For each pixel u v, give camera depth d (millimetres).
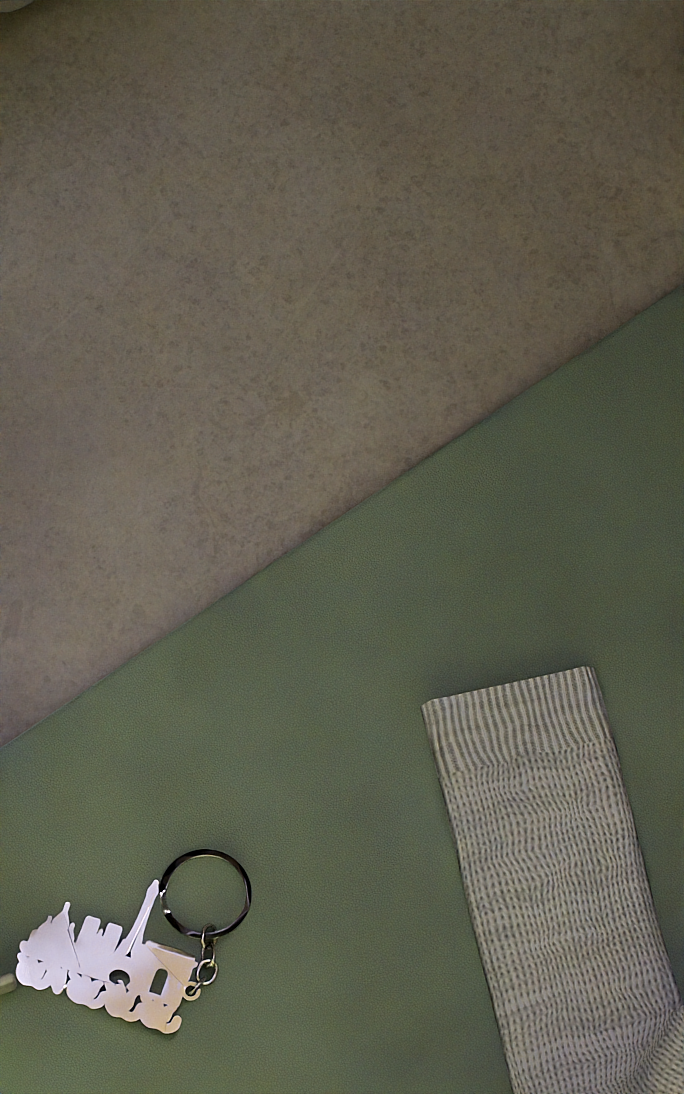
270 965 873
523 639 898
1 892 879
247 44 953
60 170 942
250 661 897
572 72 950
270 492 915
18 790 887
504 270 933
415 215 938
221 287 932
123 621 904
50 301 931
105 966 869
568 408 917
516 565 904
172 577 908
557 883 871
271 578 903
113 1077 865
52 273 933
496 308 930
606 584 902
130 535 911
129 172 942
